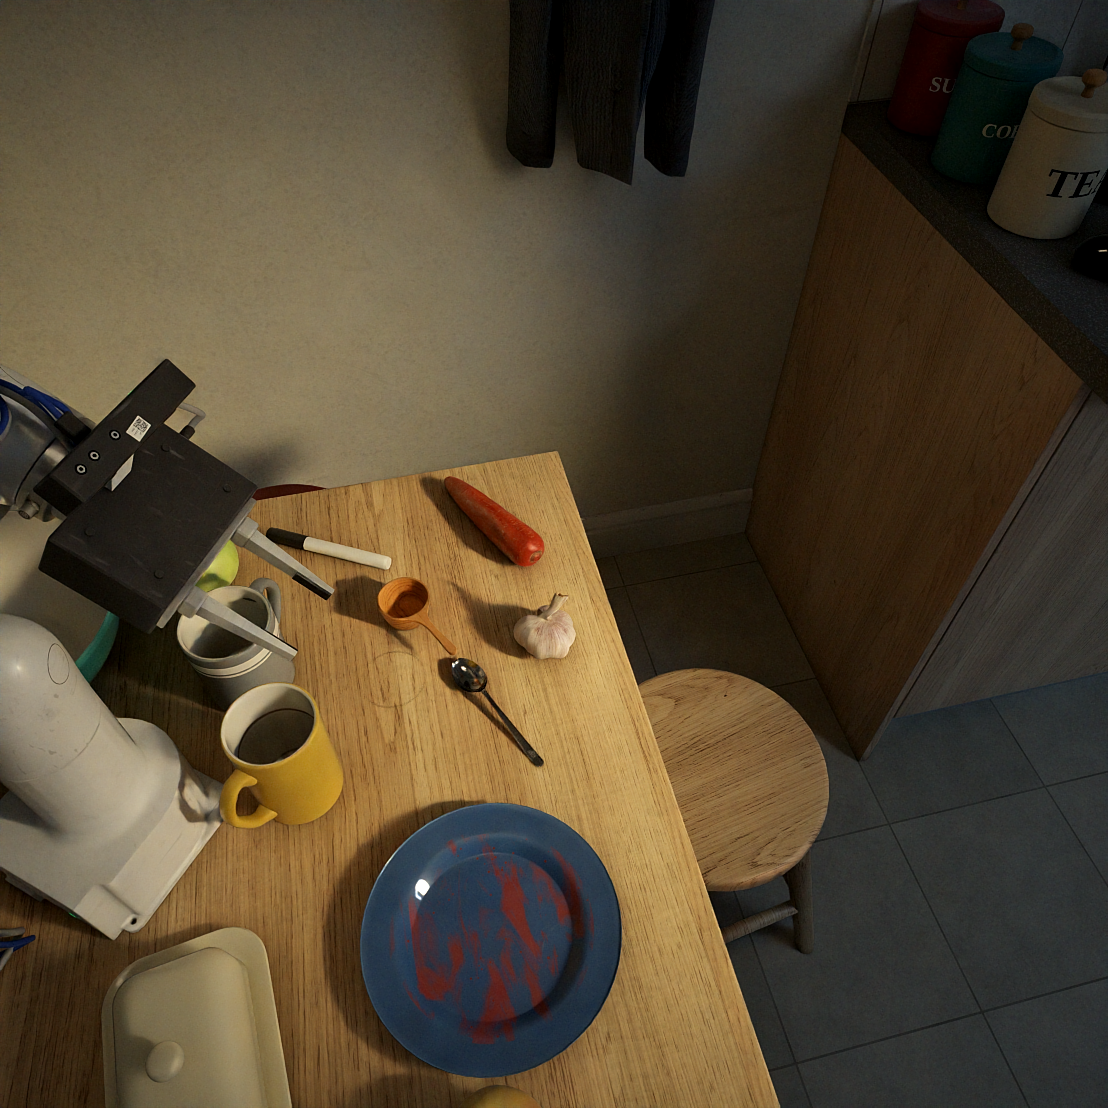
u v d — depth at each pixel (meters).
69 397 1.304
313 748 0.671
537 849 0.707
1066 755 1.573
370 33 1.027
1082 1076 1.253
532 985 0.649
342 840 0.728
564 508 0.966
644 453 1.680
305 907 0.693
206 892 0.701
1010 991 1.325
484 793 0.753
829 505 1.500
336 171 1.140
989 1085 1.247
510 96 1.087
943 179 1.088
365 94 1.077
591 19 0.949
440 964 0.659
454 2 1.023
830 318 1.382
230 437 1.427
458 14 1.033
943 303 1.097
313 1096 0.611
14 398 0.546
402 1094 0.611
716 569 1.853
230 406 1.381
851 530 1.439
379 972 0.645
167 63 1.003
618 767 0.768
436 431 1.518
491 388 1.473
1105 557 1.194
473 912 0.683
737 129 1.222
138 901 0.670
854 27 1.151
